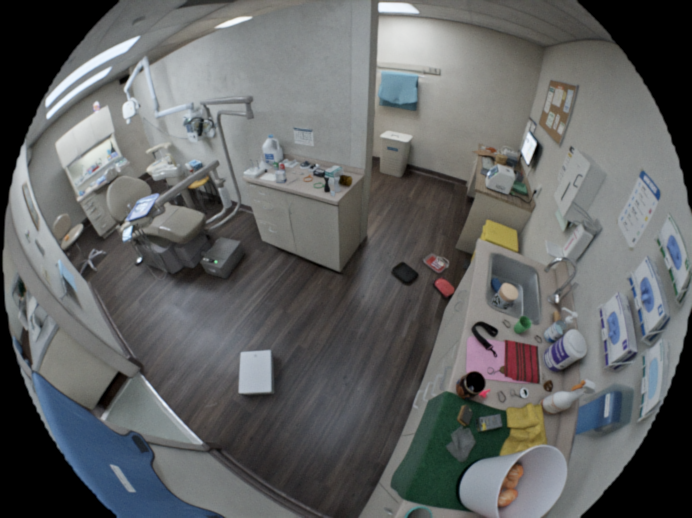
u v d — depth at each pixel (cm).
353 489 107.3
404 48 248.1
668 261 22.6
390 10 191.8
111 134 224.4
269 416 139.1
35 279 54.6
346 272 227.9
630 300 46.3
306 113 168.2
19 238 36.2
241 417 136.6
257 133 202.9
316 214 178.3
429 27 212.0
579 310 80.3
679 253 16.2
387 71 275.2
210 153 254.4
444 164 344.5
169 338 172.9
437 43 224.5
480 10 118.9
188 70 175.9
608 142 67.9
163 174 241.7
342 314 196.9
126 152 328.9
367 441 129.6
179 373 153.0
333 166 173.8
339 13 103.0
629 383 32.1
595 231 78.2
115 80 224.4
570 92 107.4
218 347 172.0
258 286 215.4
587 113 87.7
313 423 137.6
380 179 353.2
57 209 216.5
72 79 58.7
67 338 86.3
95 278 213.7
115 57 106.9
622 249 57.0
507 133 263.6
